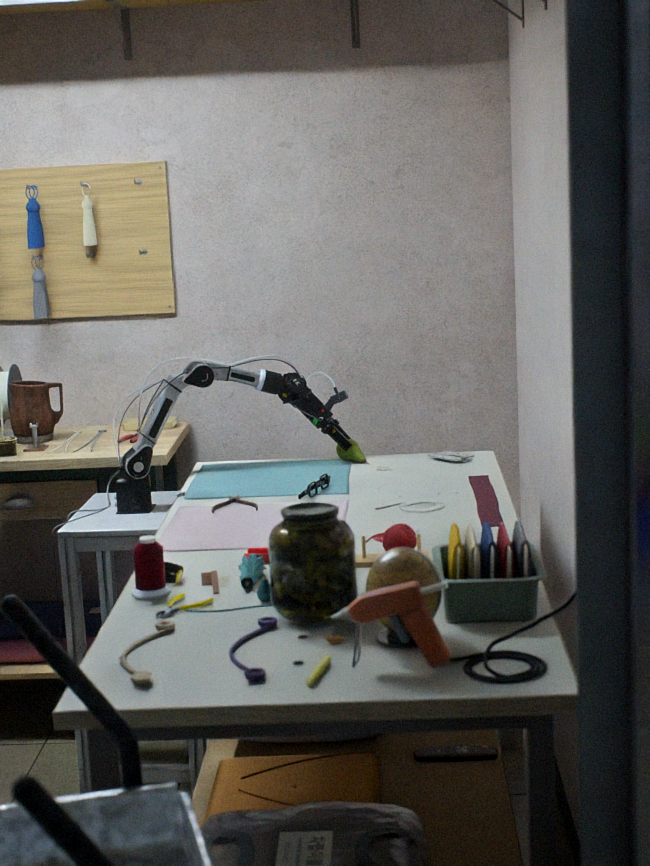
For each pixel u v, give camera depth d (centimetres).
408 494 353.3
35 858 211.8
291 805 321.7
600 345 183.4
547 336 365.4
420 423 461.8
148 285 455.4
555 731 384.9
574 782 345.8
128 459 381.5
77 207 451.7
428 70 441.4
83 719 225.6
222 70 443.5
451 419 461.2
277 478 376.4
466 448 462.8
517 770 402.5
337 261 453.2
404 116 444.2
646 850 186.5
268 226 451.9
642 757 184.2
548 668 233.5
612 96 177.7
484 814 323.3
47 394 439.6
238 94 444.7
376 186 448.4
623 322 181.8
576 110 178.2
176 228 453.0
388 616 237.3
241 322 457.8
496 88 441.7
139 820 214.5
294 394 391.9
